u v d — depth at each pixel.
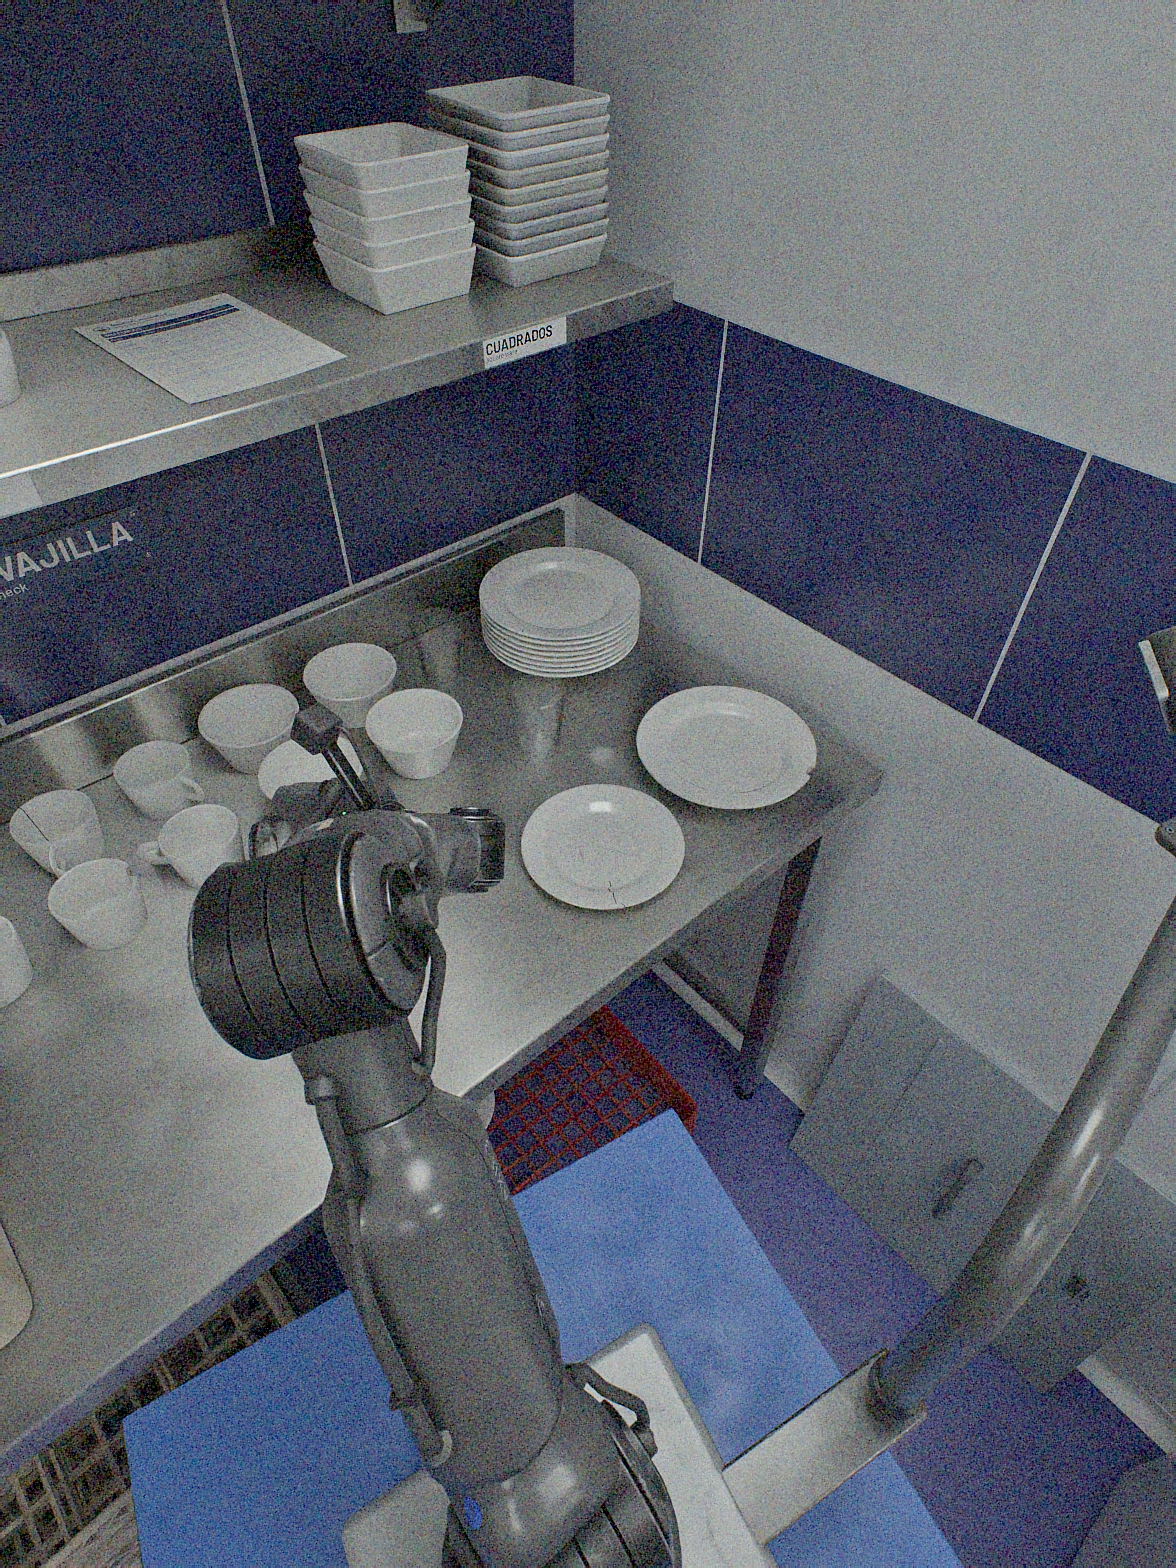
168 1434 0.703
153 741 1.098
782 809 1.114
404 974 0.316
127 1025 0.904
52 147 0.810
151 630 1.107
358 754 0.617
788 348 1.032
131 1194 0.792
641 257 1.131
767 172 0.955
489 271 0.946
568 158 0.889
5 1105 0.847
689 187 1.034
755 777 1.142
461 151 0.829
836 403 1.018
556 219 0.909
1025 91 0.756
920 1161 1.487
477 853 0.518
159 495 1.026
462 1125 0.357
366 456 1.170
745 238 1.009
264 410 0.743
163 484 1.022
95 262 0.861
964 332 0.878
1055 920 1.128
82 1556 0.953
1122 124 0.720
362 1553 0.520
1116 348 0.790
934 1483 1.390
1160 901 1.007
